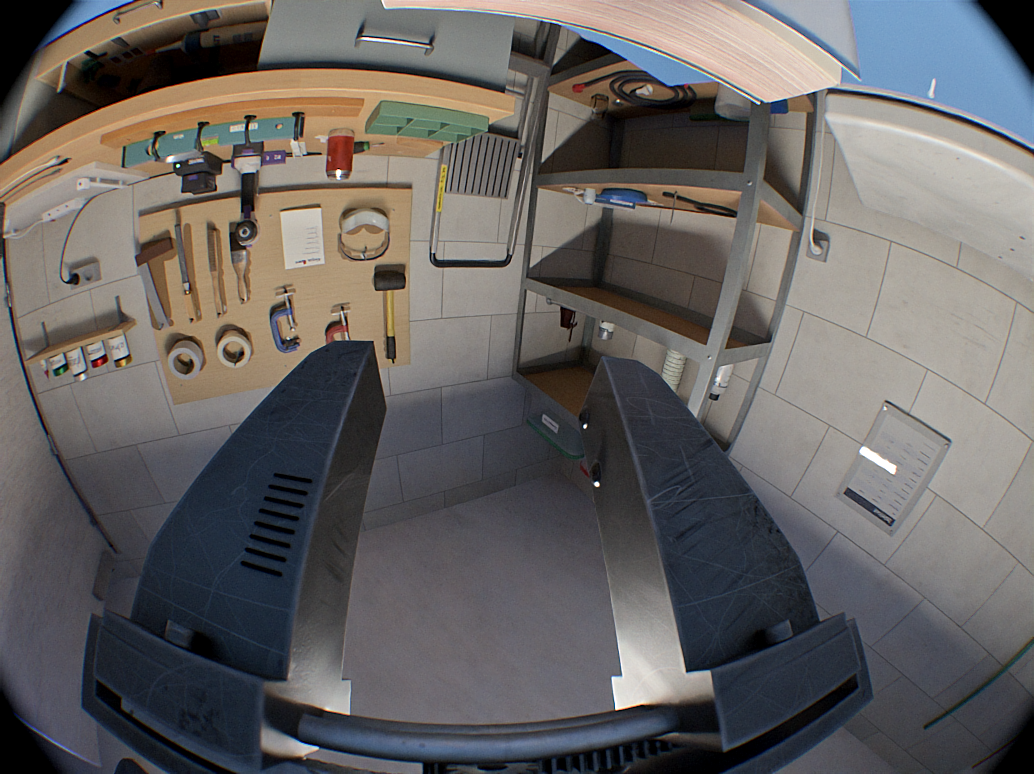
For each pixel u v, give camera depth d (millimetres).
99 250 478
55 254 346
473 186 1095
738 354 823
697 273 1169
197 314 750
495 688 983
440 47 416
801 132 674
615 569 68
